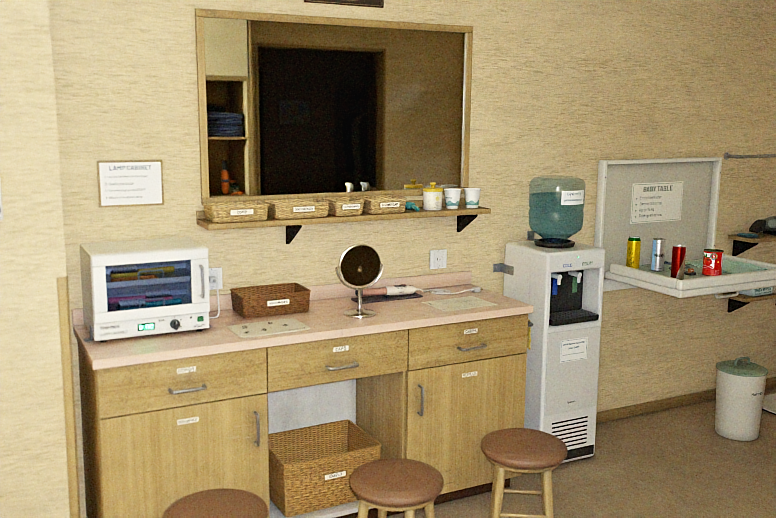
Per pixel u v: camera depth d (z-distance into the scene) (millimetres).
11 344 2575
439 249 3649
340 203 3219
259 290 3258
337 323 3036
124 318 2752
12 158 2493
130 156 2984
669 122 4152
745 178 4465
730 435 4068
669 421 4291
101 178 2941
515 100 3708
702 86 4215
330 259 3413
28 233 2546
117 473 2679
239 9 3080
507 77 3669
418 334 3123
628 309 4229
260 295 3262
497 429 3371
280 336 2858
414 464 2792
